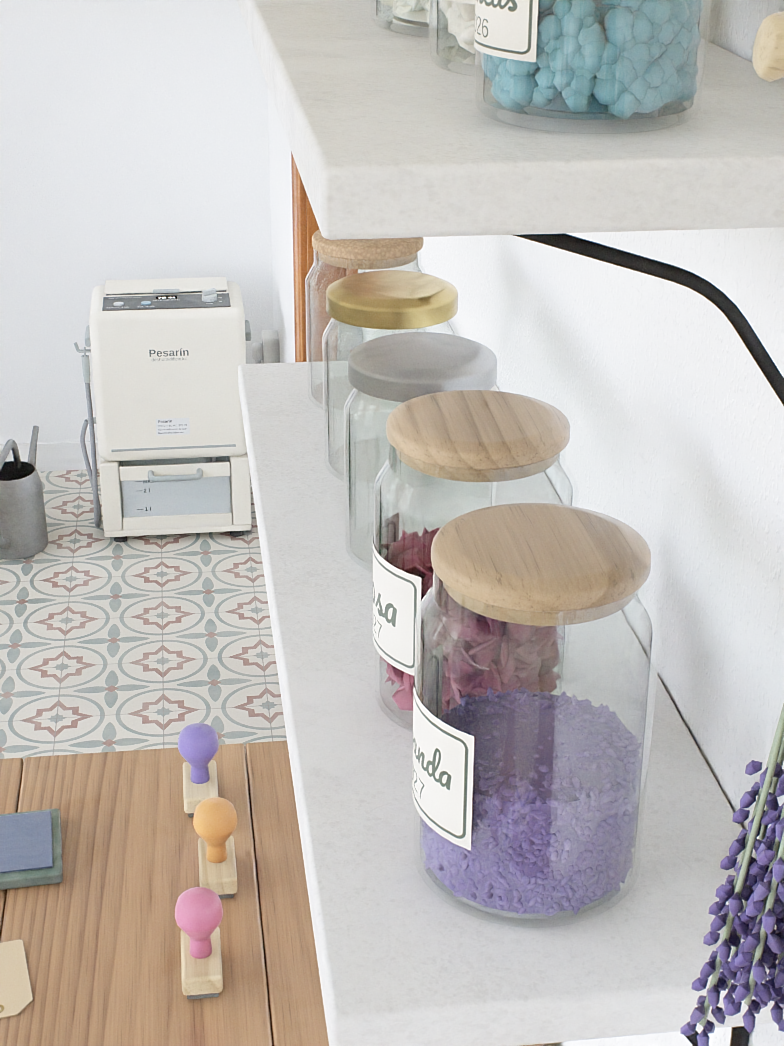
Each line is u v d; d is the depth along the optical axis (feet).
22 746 9.987
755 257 2.200
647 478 2.768
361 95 1.907
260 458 3.592
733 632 2.365
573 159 1.598
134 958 3.886
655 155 1.617
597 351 3.060
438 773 2.097
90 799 4.486
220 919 3.750
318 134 1.700
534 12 1.660
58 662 10.930
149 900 4.086
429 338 3.058
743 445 2.283
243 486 12.511
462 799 2.077
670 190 1.613
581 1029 2.037
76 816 4.413
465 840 2.098
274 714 10.346
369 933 2.124
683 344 2.534
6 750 9.945
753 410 2.236
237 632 11.329
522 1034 2.027
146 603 11.714
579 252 1.860
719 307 1.910
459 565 2.007
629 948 2.101
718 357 2.372
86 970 3.846
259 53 2.494
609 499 3.025
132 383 12.063
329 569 3.094
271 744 4.746
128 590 11.898
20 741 10.038
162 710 10.381
